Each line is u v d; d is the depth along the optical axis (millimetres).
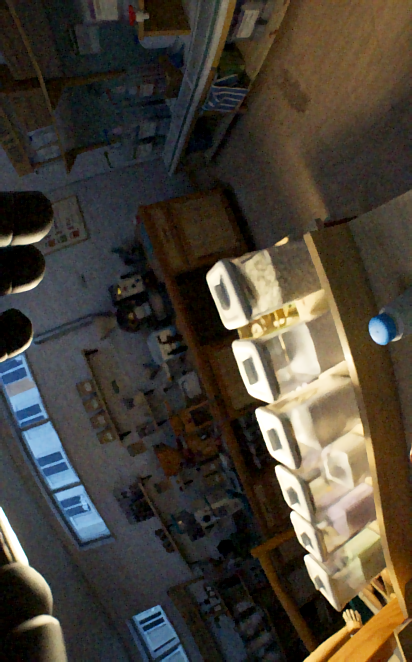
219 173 2531
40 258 79
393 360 461
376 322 344
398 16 824
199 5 1043
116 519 2701
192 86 1383
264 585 3062
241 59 1399
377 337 350
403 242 361
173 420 2239
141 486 2603
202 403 2294
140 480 2663
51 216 65
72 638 1925
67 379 2671
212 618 2878
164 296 2272
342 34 971
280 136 1605
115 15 1018
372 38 893
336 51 1012
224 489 2704
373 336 358
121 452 2759
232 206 2482
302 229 537
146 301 2527
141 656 2651
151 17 1130
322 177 1469
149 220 2237
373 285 453
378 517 471
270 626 2760
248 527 2863
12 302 2562
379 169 1102
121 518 2714
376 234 404
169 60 1334
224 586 2936
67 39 1248
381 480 455
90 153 2370
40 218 62
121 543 2692
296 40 1148
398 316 334
